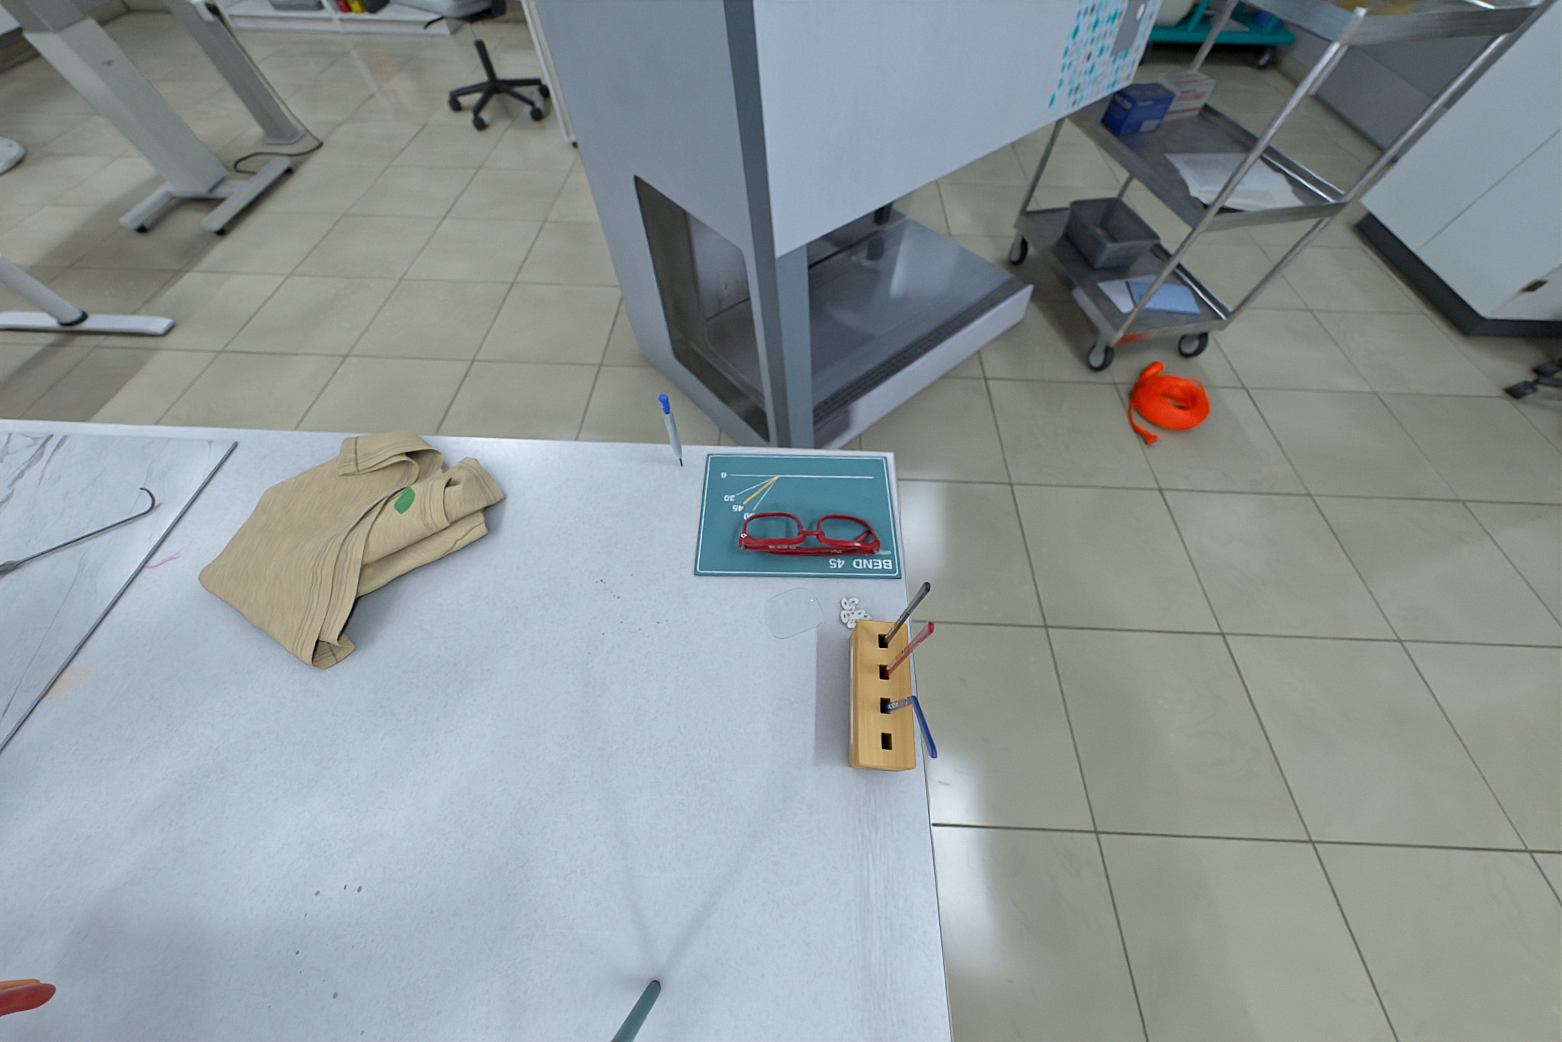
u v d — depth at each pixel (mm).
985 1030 842
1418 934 915
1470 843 989
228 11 3114
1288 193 1296
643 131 918
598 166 1137
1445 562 1312
